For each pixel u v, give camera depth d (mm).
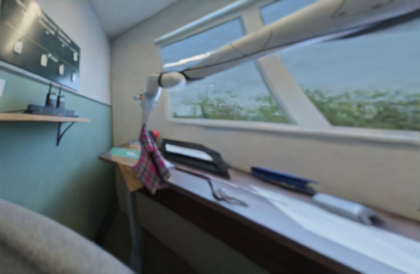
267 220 413
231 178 663
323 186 747
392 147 712
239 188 550
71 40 927
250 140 851
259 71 992
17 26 567
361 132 798
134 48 1542
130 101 1402
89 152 957
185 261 946
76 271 96
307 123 852
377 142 722
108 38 1796
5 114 306
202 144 928
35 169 560
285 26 332
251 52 356
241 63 376
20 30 576
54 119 439
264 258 704
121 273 96
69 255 102
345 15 304
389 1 291
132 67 1493
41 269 102
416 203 685
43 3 748
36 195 555
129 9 1393
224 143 899
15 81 531
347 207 552
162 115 1150
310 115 854
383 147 717
